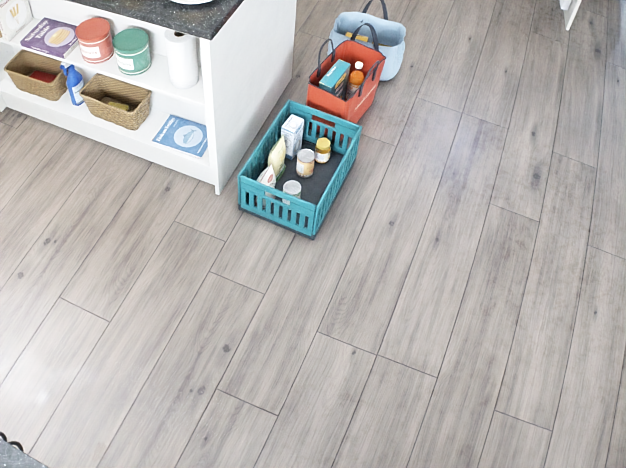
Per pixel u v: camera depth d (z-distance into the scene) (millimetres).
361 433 2117
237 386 2220
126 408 2162
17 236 2582
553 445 2068
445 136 2937
